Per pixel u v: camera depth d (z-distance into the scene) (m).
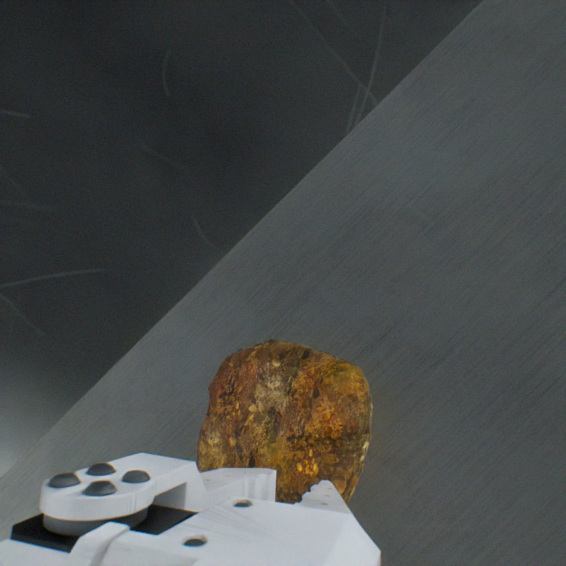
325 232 0.306
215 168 0.321
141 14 0.312
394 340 0.270
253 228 0.325
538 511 0.223
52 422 0.329
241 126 0.320
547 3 0.305
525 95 0.290
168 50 0.314
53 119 0.314
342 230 0.303
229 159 0.321
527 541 0.221
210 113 0.318
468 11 0.321
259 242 0.321
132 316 0.326
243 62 0.317
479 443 0.240
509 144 0.284
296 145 0.323
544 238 0.261
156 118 0.317
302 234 0.312
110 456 0.307
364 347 0.275
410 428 0.253
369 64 0.321
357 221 0.301
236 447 0.245
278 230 0.319
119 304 0.325
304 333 0.290
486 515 0.230
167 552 0.072
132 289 0.325
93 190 0.319
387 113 0.319
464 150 0.292
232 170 0.322
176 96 0.317
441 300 0.269
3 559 0.077
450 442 0.245
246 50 0.316
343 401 0.211
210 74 0.317
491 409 0.243
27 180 0.316
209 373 0.302
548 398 0.236
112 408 0.318
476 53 0.311
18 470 0.328
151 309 0.326
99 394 0.325
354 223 0.302
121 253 0.323
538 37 0.300
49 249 0.320
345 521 0.088
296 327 0.293
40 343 0.325
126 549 0.074
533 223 0.265
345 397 0.212
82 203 0.319
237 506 0.094
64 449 0.321
